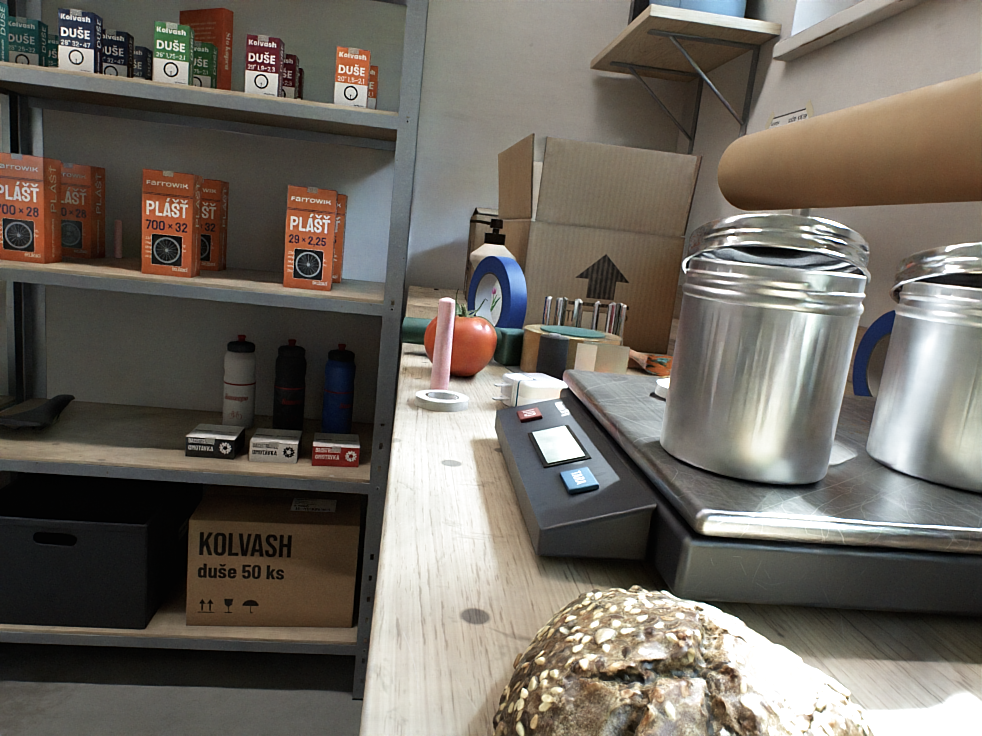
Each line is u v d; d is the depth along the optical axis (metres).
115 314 1.781
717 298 0.328
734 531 0.290
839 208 1.104
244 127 1.715
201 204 1.463
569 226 1.022
